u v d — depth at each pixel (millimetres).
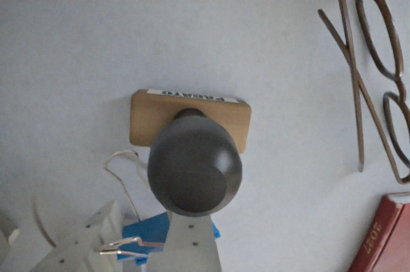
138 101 107
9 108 103
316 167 166
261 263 178
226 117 120
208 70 130
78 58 110
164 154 63
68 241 68
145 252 102
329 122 159
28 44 99
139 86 123
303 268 193
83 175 126
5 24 92
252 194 158
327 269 203
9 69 99
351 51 120
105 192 132
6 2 89
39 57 103
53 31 102
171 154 63
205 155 64
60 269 55
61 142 117
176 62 125
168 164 62
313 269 198
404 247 199
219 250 164
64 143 118
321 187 172
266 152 152
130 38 115
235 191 71
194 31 123
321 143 162
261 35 133
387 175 189
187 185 64
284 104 147
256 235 169
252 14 128
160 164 63
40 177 118
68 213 128
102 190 131
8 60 97
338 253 200
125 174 133
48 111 111
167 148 64
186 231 77
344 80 154
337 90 154
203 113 115
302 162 162
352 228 195
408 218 186
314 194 172
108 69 116
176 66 125
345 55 123
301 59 143
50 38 102
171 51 123
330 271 206
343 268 210
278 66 140
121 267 148
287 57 140
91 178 127
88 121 119
